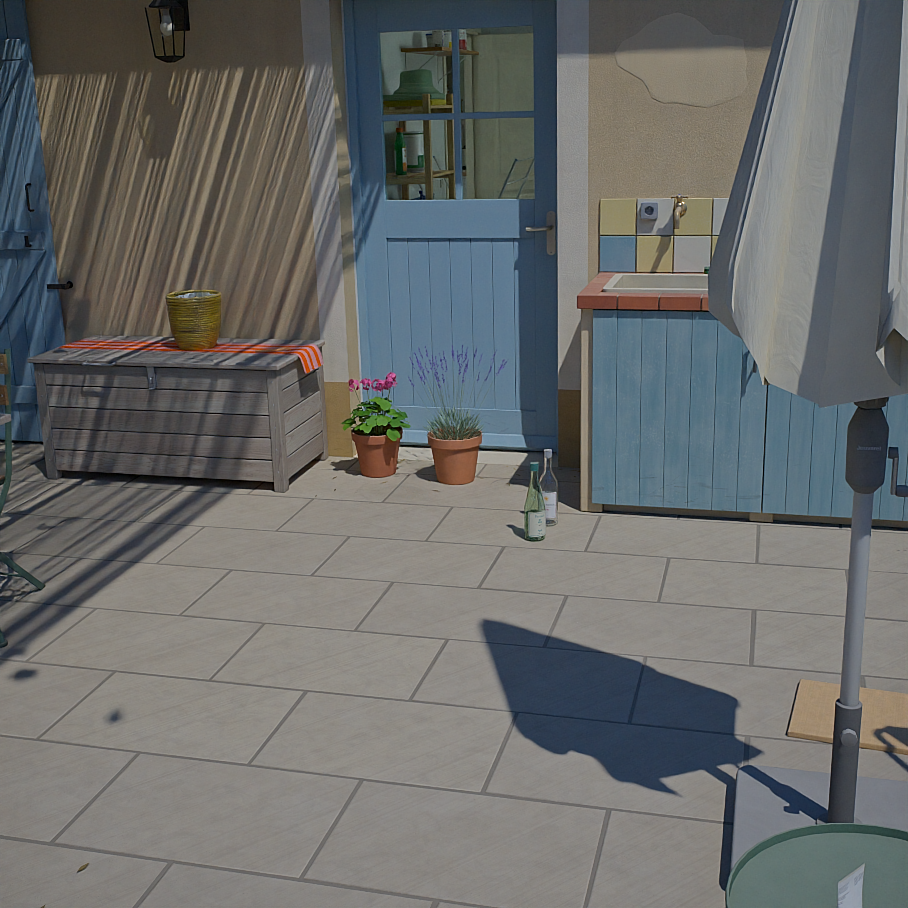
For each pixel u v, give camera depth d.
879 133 2.055
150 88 5.420
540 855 2.640
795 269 2.180
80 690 3.455
